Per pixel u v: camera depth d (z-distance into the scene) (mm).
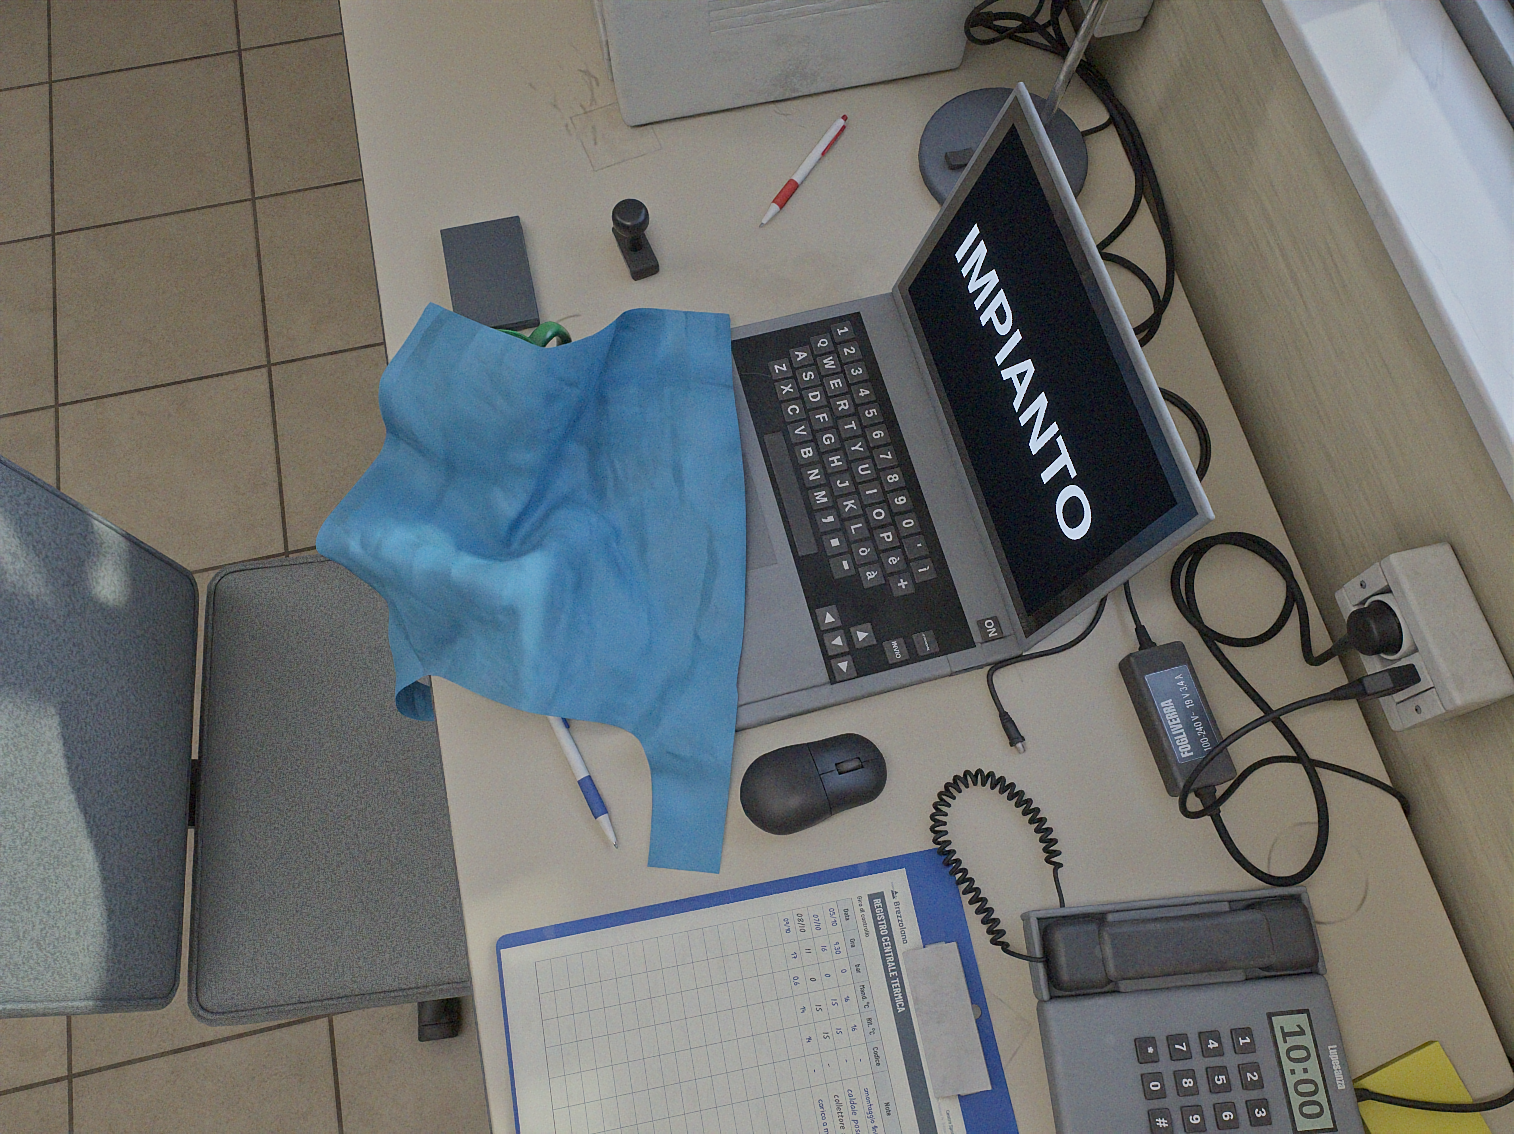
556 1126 777
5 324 1849
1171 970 770
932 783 865
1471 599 749
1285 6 773
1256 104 878
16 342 1837
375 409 1801
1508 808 766
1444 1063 791
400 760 1150
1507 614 729
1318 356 868
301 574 1217
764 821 826
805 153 1070
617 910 831
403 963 1082
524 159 1064
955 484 933
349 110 2006
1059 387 791
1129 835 853
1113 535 758
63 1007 902
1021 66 1108
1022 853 848
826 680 875
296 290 1876
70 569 974
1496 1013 824
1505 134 735
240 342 1841
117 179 1950
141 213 1926
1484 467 722
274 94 2017
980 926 829
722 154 1068
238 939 1087
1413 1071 789
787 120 1083
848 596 898
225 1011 1075
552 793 860
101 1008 948
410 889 1104
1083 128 1083
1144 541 731
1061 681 894
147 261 1893
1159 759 859
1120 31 1015
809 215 1045
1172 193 1031
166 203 1934
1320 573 926
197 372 1821
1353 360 828
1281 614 909
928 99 1093
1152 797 863
